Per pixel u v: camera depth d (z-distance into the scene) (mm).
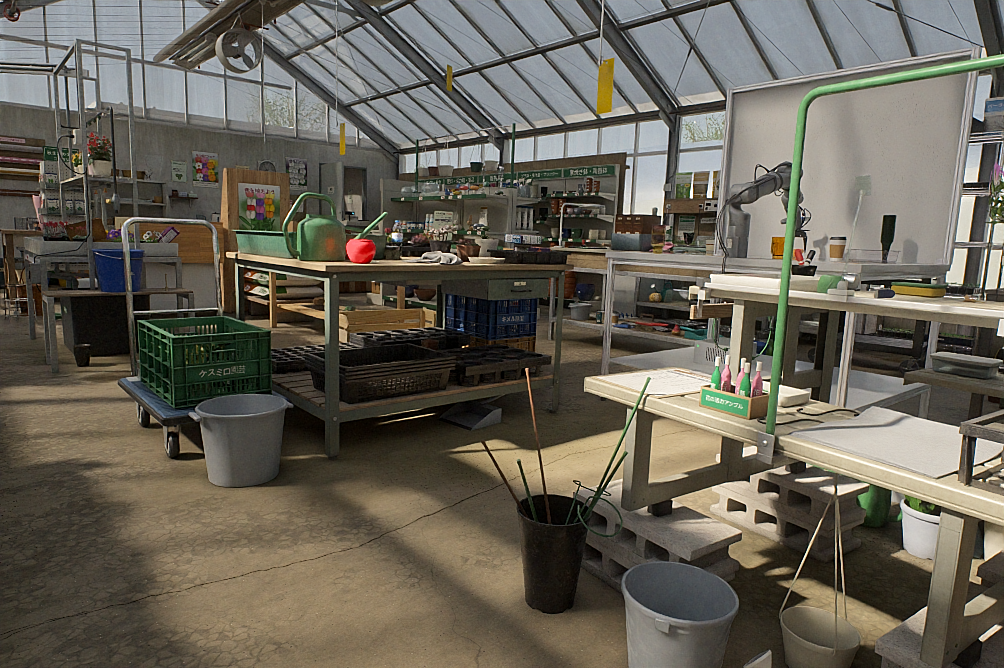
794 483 1851
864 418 1290
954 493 945
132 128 4020
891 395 2890
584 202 8254
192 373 2395
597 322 5214
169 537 1809
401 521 1961
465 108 9011
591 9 6199
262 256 2810
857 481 1879
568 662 1336
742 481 2055
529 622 1470
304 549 1768
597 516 1712
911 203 3241
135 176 4066
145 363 2701
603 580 1654
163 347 2440
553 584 1485
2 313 5979
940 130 3132
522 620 1476
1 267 8036
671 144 7347
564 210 8190
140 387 2670
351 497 2124
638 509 1627
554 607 1502
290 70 10280
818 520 1795
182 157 9492
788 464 1939
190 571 1635
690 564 1474
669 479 1609
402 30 8208
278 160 10404
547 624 1464
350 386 2497
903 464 1024
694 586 1341
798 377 1861
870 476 1043
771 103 3770
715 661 1192
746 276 1835
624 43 6563
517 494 2199
